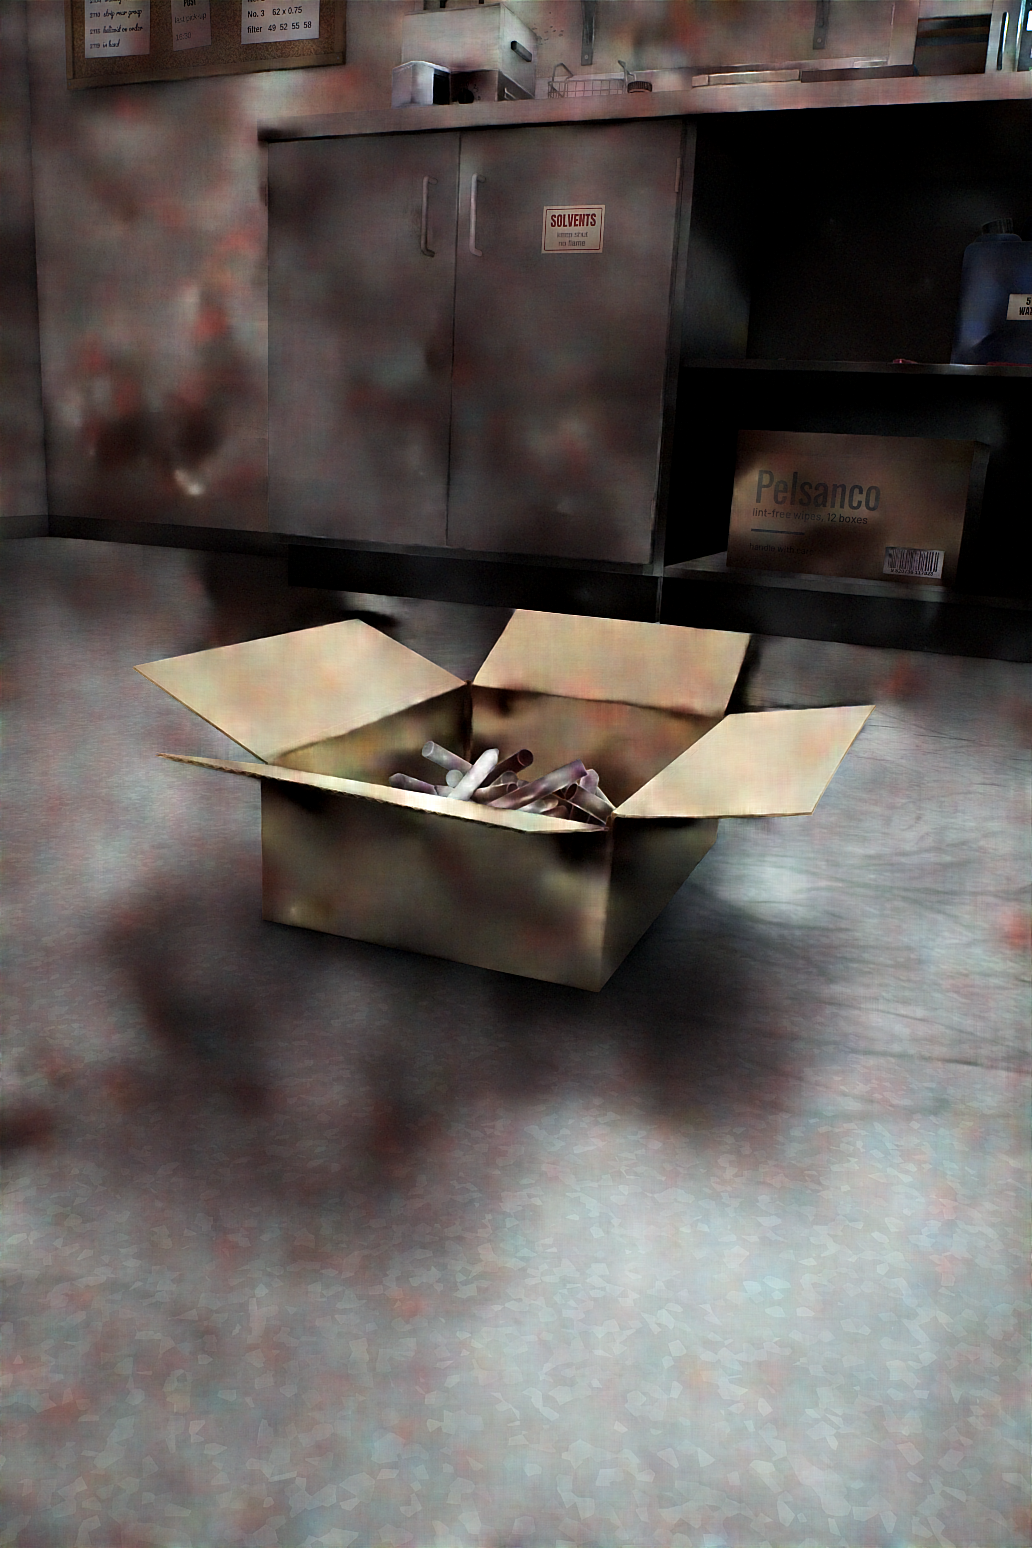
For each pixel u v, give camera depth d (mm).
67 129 2973
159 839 896
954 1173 520
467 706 1007
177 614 1997
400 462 2215
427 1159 513
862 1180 512
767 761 736
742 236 2261
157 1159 502
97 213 2995
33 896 776
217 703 769
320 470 2284
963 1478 360
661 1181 505
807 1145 537
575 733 980
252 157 2793
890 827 1016
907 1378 400
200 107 2816
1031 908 843
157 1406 373
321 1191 487
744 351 2409
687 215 1934
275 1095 556
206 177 2852
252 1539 329
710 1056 613
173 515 3113
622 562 2126
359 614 2096
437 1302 427
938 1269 456
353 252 2156
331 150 2127
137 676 1482
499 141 2007
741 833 980
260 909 774
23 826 910
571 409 2065
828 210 2300
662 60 2392
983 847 974
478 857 688
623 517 2073
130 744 1161
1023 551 2304
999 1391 396
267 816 737
